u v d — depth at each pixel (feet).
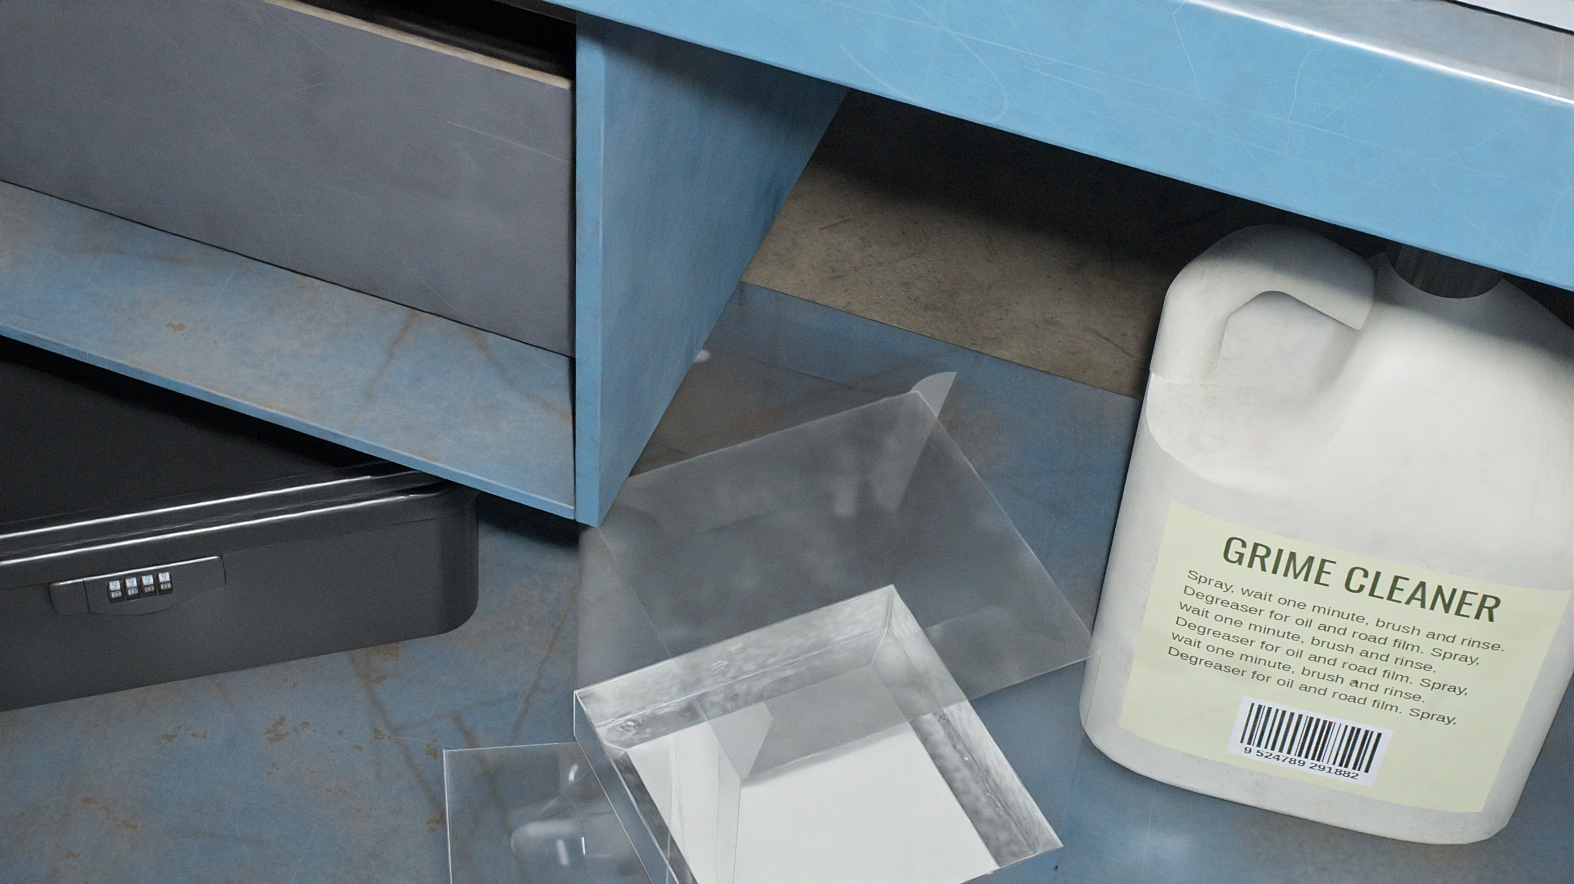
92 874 3.599
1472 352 3.240
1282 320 3.488
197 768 3.726
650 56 2.375
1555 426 3.274
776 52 1.771
